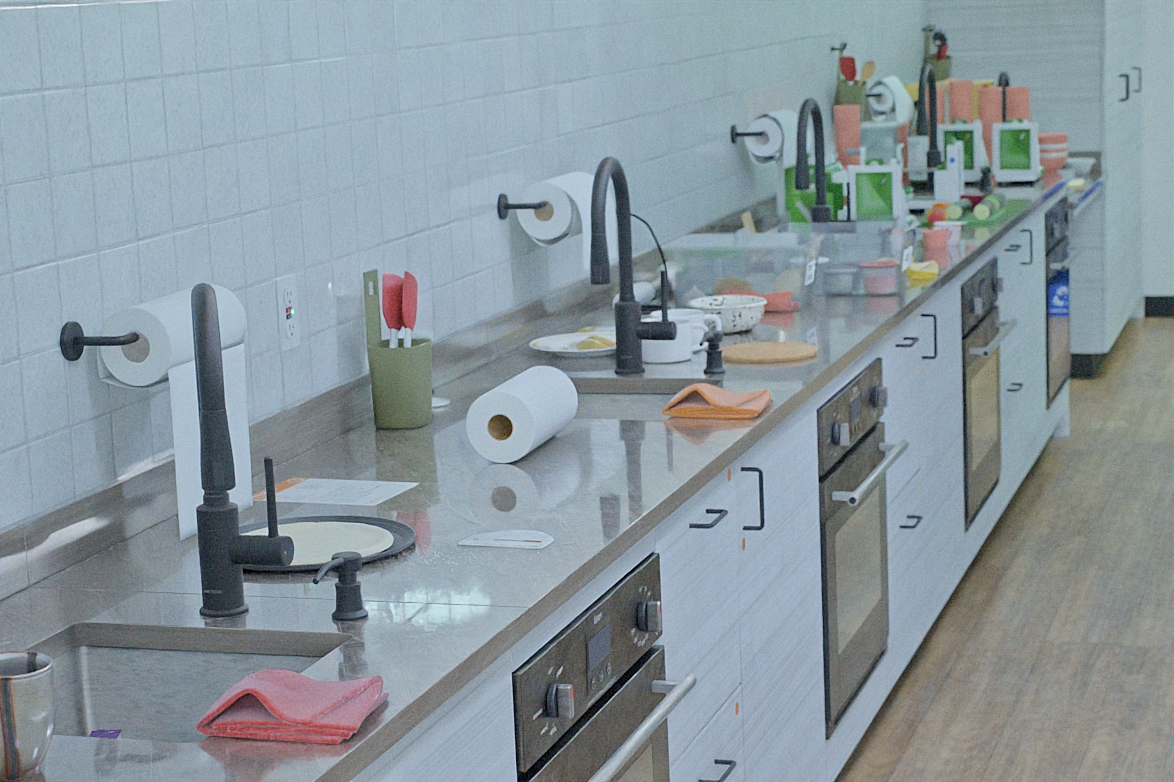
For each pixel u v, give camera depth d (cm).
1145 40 1060.6
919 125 731.0
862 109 759.7
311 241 383.2
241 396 332.3
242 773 224.6
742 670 387.6
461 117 446.6
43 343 305.3
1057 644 577.1
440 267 437.2
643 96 559.9
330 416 386.2
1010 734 512.1
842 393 456.6
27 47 300.8
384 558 305.8
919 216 682.4
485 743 273.0
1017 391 675.9
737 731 384.9
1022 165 764.0
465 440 381.4
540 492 340.8
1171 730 510.2
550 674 292.3
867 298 521.7
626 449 368.7
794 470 421.8
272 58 368.7
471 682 268.4
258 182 364.5
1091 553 662.7
